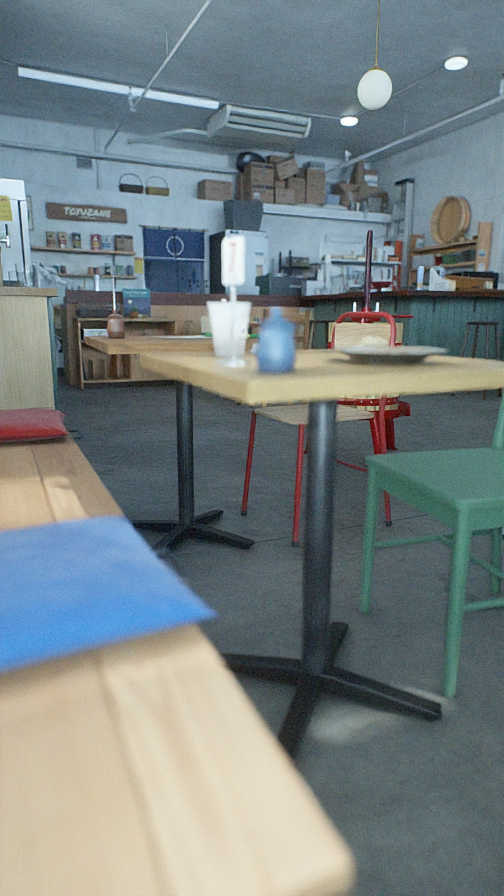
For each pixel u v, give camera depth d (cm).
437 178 955.0
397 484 147.9
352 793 105.7
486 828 99.3
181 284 1263.3
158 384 684.6
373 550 163.9
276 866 42.1
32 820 45.8
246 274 903.3
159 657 66.7
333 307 746.4
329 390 84.9
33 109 841.4
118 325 201.7
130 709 58.1
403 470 145.1
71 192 855.8
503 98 690.4
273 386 80.9
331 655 138.2
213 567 196.9
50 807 46.9
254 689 133.7
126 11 567.0
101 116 864.0
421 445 383.1
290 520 242.1
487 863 93.3
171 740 54.0
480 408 536.2
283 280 776.1
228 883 40.9
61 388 651.5
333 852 43.2
